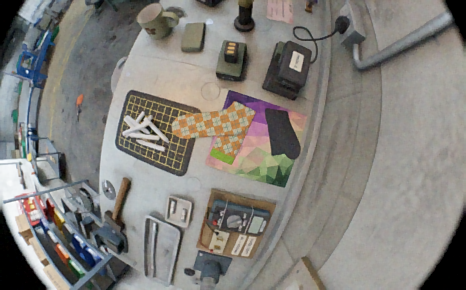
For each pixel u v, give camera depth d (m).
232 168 0.513
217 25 0.533
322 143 0.440
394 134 0.171
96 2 1.328
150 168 0.515
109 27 1.465
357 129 0.291
